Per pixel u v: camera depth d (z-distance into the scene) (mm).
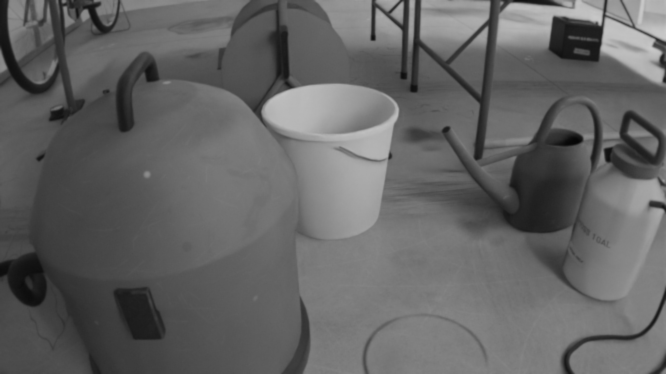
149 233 437
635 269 794
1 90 2098
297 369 654
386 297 887
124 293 434
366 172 955
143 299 439
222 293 494
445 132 891
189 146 461
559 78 1974
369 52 2243
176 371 522
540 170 970
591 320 803
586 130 1510
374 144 927
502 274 928
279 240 529
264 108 989
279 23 1164
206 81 1941
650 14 4013
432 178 1248
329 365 755
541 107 1673
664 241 985
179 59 2251
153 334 465
